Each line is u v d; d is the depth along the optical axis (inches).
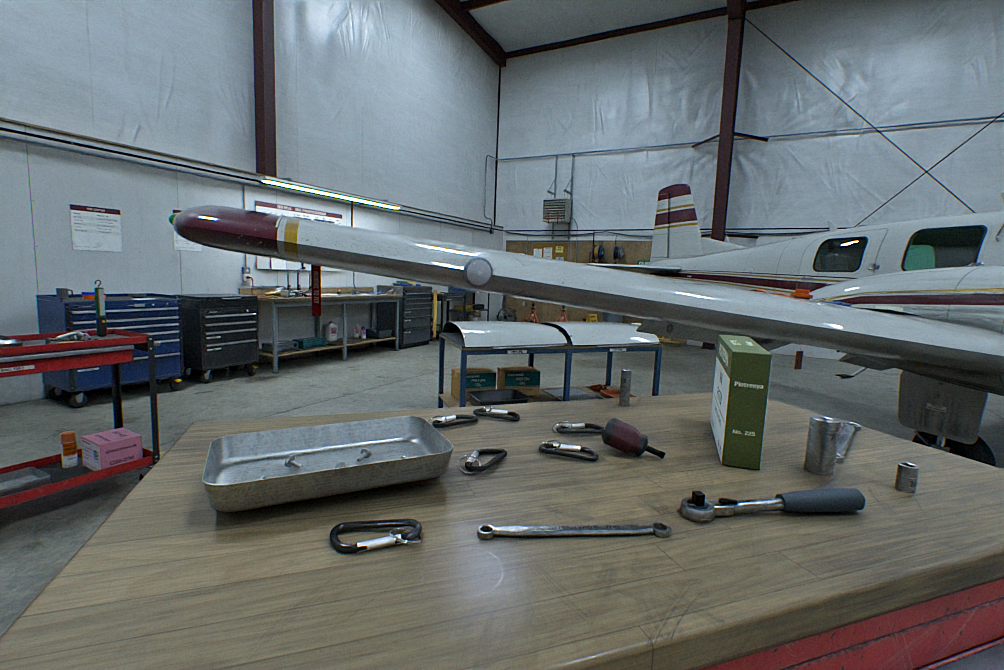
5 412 158.10
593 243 418.83
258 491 17.01
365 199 274.55
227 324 208.46
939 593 16.42
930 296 103.70
